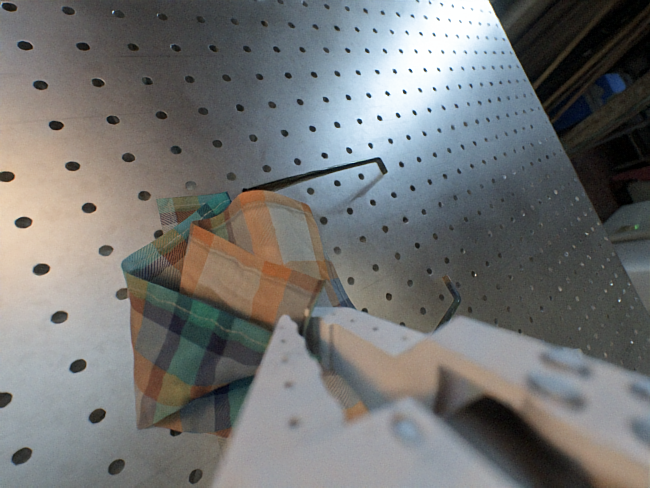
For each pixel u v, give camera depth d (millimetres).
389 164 201
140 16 147
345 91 200
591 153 2369
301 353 61
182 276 112
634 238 1601
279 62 180
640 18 1114
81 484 96
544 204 287
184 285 110
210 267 110
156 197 129
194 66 153
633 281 1275
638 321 314
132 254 114
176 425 106
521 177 280
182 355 91
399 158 208
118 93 133
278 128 167
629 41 1150
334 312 88
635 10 1173
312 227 138
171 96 144
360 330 71
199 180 139
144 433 106
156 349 95
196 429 107
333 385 101
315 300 84
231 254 108
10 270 101
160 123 138
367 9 237
